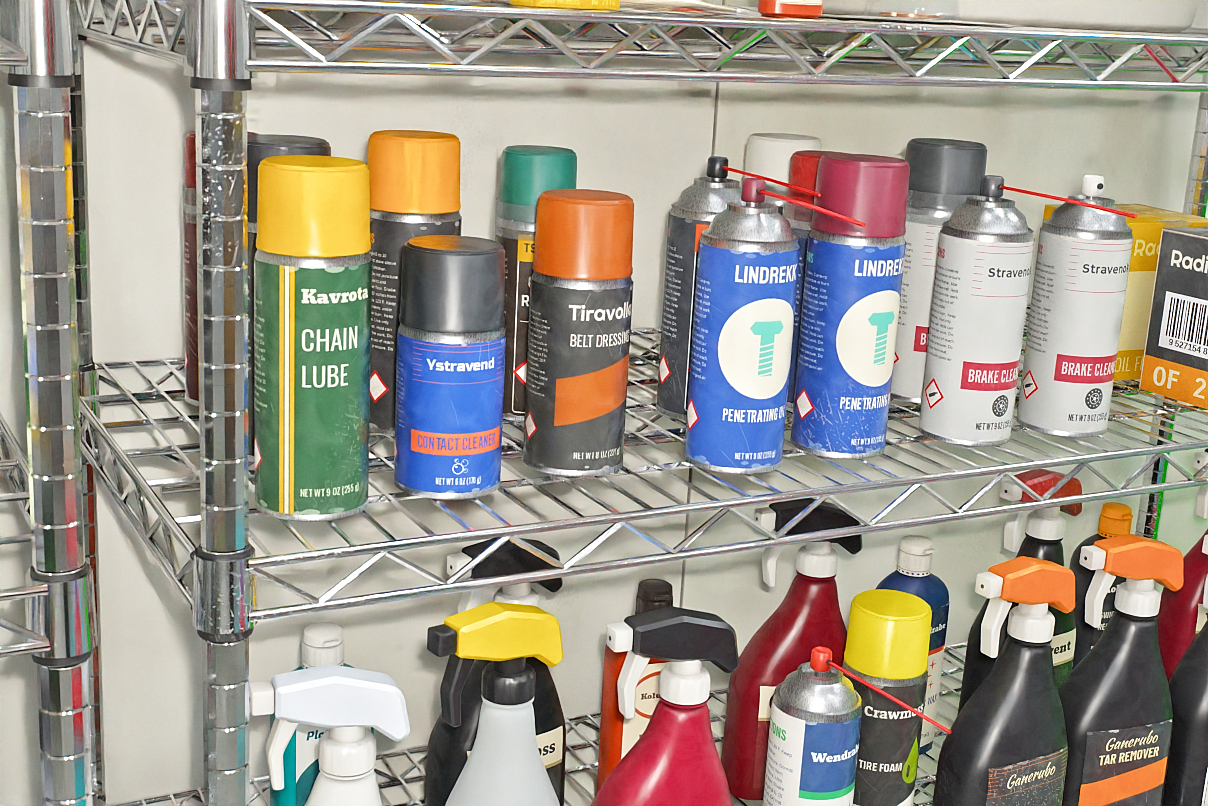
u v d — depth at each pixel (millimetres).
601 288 977
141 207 1245
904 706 1075
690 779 1106
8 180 1193
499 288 936
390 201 1033
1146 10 1148
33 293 758
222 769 866
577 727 1573
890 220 1040
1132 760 1321
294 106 1282
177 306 1278
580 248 970
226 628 840
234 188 788
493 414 950
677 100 1448
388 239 1038
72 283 767
